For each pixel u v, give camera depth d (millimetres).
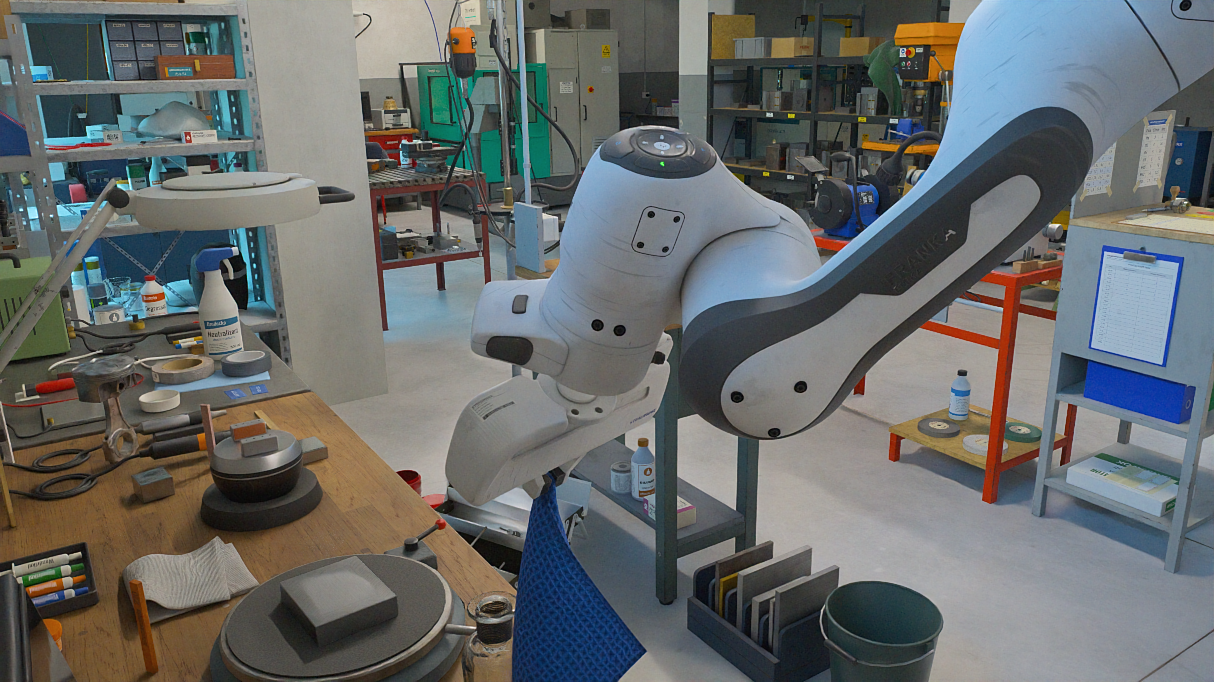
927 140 5815
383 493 1390
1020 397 4110
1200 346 2519
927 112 6378
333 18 3767
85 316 3561
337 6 3765
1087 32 462
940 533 2945
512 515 2741
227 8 3532
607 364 614
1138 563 2752
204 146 3601
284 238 3864
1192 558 2774
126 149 3454
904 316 503
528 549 757
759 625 2239
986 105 475
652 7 11496
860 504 3146
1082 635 2414
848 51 7106
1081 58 463
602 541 2930
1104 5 458
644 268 566
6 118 2455
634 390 716
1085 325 2786
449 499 2871
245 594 1128
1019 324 5232
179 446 1495
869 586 2211
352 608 961
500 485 658
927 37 5396
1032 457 3213
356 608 961
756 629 2244
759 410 519
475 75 8731
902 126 5778
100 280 4118
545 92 9184
